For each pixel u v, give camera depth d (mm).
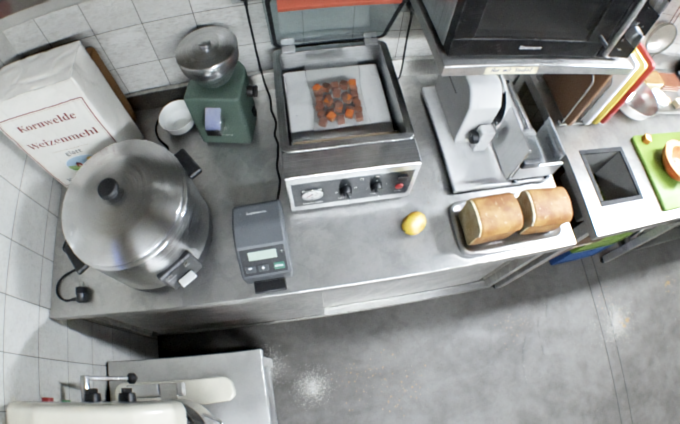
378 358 1770
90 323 1192
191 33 924
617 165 1223
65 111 807
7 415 616
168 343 1752
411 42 1211
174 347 1747
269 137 1205
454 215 1108
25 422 599
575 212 1270
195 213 902
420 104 1276
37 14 560
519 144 1013
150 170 824
